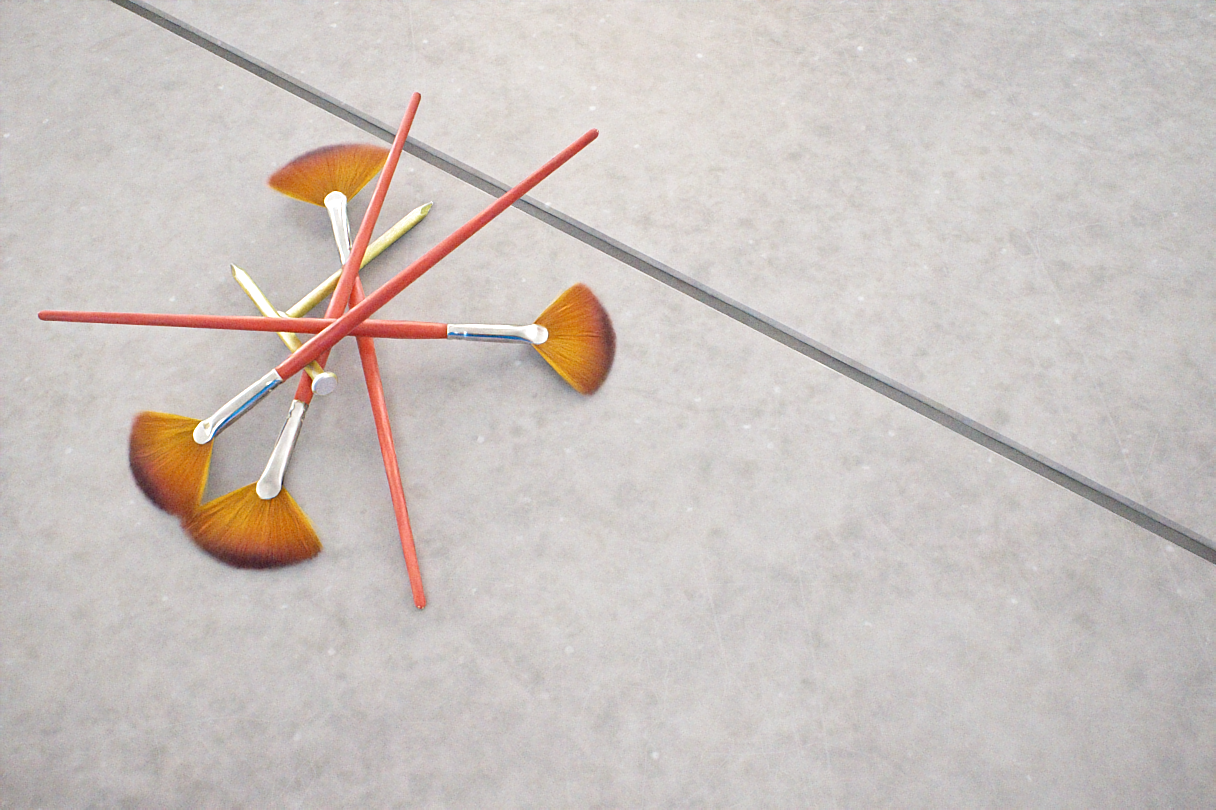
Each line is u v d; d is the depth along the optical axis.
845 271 0.478
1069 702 0.387
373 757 0.381
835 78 0.533
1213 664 0.393
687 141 0.515
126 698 0.391
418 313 0.469
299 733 0.385
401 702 0.390
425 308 0.471
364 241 0.466
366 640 0.401
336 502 0.427
